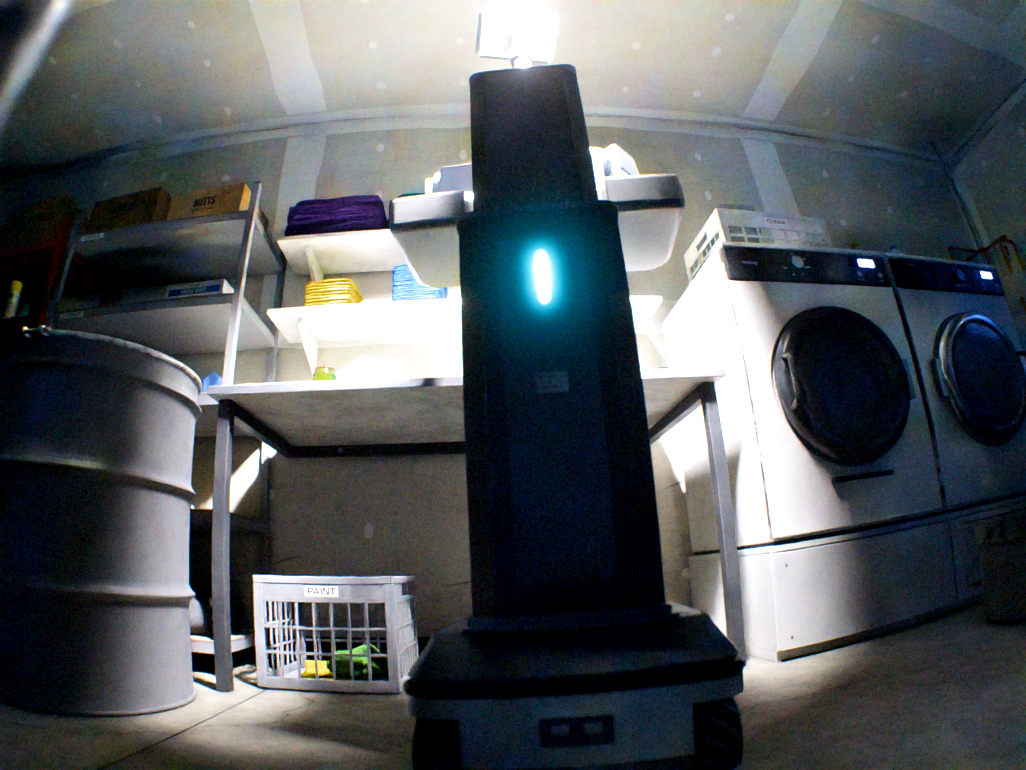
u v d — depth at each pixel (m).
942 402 1.656
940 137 2.799
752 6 2.095
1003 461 1.603
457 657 0.751
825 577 1.447
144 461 1.157
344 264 2.398
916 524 1.527
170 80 2.250
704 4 2.113
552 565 0.764
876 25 2.078
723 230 1.963
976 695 0.689
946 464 1.586
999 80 2.220
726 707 0.700
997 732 0.517
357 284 2.457
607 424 0.819
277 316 2.097
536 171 0.990
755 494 1.602
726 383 1.796
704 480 1.998
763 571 1.512
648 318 2.336
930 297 1.789
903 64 2.289
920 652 1.097
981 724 0.567
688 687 0.687
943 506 1.561
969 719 0.604
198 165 2.635
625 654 0.727
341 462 2.213
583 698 0.697
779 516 1.507
